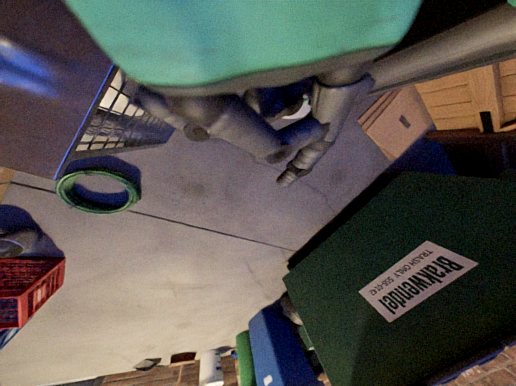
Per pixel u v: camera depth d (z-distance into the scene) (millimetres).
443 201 969
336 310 1063
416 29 418
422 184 1106
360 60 51
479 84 798
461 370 612
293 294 1364
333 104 70
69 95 167
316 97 71
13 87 154
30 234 815
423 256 897
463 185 942
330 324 1043
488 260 730
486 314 659
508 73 731
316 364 1735
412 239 976
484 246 760
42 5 136
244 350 2021
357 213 1347
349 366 870
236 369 2389
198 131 90
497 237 747
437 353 692
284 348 1674
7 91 154
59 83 161
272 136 72
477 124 1043
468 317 686
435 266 841
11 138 171
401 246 997
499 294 663
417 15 414
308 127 82
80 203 803
